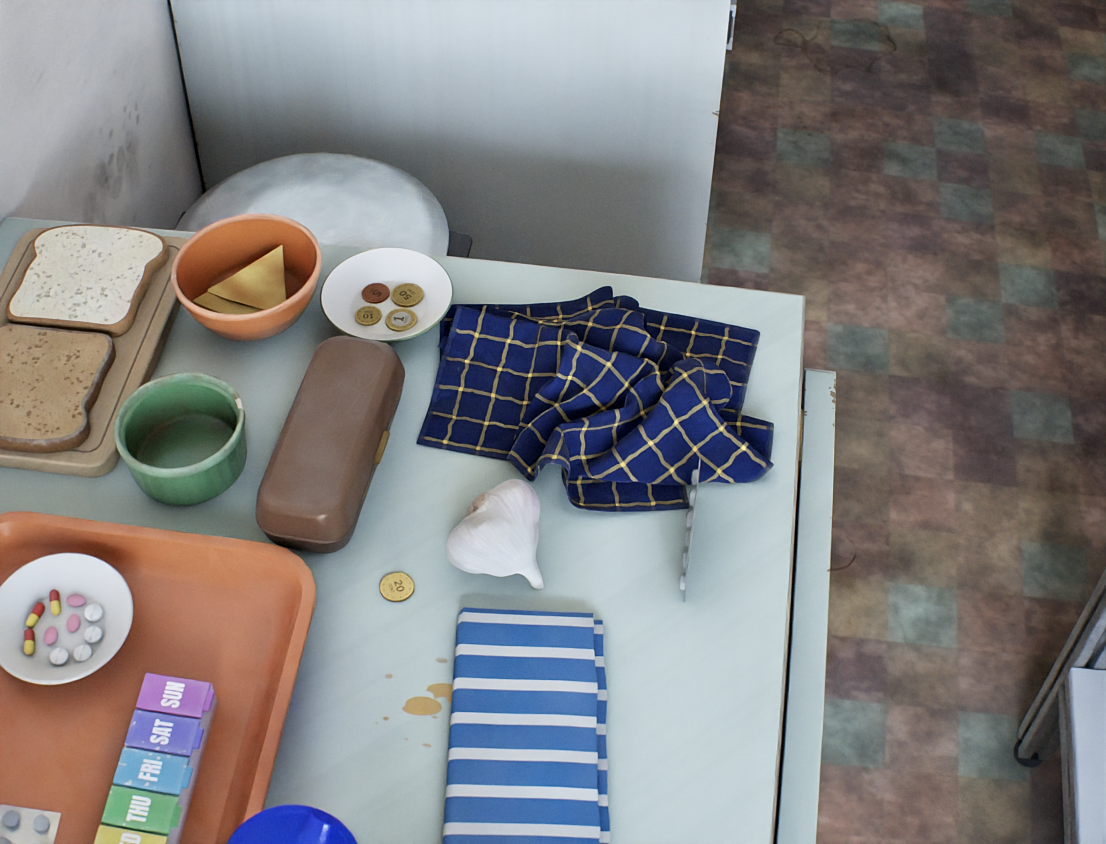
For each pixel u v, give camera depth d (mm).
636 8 1401
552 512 979
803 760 891
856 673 1747
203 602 923
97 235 1115
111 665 890
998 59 2584
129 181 1441
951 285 2187
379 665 900
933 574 1843
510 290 1114
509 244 1669
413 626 919
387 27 1459
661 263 1659
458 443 1015
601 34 1431
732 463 989
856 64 2554
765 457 993
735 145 2393
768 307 1106
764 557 957
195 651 899
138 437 998
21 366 1024
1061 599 1817
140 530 936
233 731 863
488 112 1527
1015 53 2600
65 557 916
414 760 858
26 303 1066
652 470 987
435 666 901
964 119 2459
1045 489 1934
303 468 941
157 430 1012
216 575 933
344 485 934
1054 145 2422
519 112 1522
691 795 845
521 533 915
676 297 1112
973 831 1607
